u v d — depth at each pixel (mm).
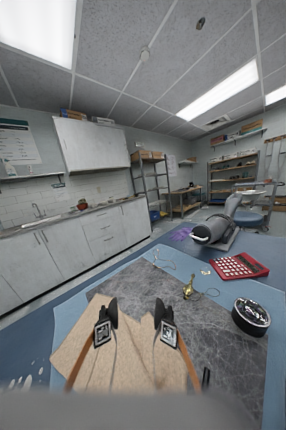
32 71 874
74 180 1714
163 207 3271
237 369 168
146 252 580
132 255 579
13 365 217
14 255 985
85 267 1469
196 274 383
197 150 3699
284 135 2127
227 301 276
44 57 795
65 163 1479
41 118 1337
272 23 795
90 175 1858
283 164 2311
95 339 103
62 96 1184
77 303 350
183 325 246
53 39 707
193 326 240
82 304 344
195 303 289
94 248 1517
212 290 314
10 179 1185
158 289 355
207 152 3481
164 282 378
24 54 750
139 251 604
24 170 1327
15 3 530
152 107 1687
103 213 1528
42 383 188
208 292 312
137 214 1916
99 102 1394
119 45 826
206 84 1361
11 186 1261
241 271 341
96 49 824
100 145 1629
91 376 188
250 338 199
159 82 1246
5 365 218
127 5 624
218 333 218
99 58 892
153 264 476
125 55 906
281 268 328
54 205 1594
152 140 2625
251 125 2360
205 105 1798
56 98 1191
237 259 393
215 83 1360
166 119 2099
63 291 1256
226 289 307
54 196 1576
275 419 123
